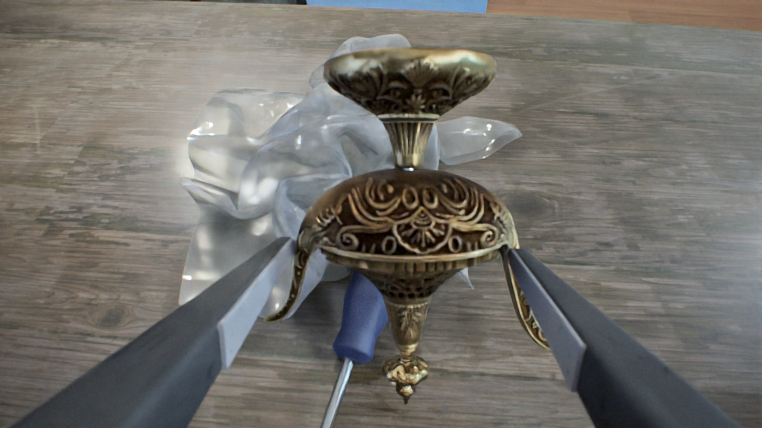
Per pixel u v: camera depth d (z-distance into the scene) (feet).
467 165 1.048
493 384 0.741
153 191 1.004
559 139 1.101
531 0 6.252
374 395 0.731
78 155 1.077
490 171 1.036
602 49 1.346
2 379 0.745
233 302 0.331
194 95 1.216
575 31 1.408
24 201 0.989
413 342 0.505
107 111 1.179
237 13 1.485
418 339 0.509
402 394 0.523
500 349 0.778
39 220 0.955
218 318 0.306
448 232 0.389
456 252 0.396
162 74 1.277
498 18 1.455
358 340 0.712
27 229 0.941
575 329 0.311
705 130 1.122
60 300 0.837
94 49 1.364
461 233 0.395
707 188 1.002
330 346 0.783
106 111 1.179
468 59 0.393
